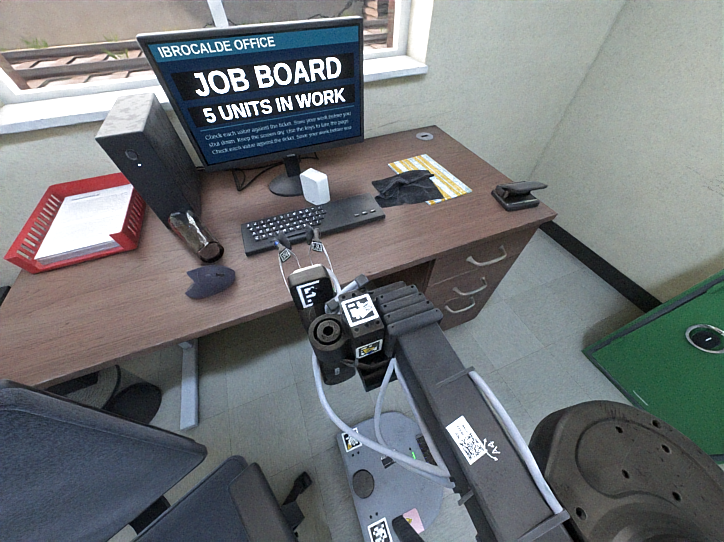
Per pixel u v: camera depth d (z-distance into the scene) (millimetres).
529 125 1446
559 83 1314
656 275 1315
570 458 187
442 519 907
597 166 1409
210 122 683
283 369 1240
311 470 997
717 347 828
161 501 637
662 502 171
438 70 1045
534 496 173
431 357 233
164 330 565
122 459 402
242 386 1194
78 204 809
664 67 1084
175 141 784
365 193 842
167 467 483
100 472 387
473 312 1273
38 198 864
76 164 836
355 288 279
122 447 392
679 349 919
